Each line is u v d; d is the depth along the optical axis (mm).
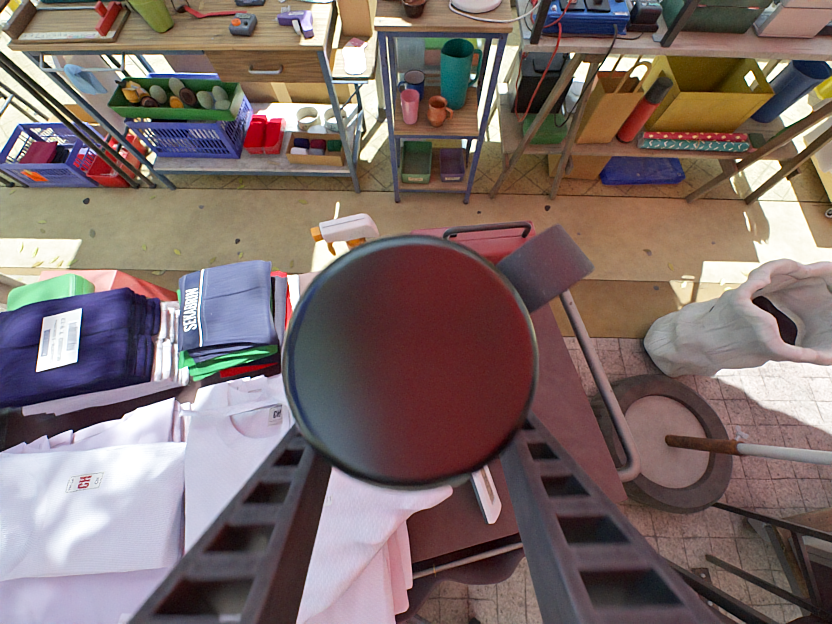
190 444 412
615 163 1666
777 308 1068
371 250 52
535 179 1692
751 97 1272
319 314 50
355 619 350
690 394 1152
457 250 52
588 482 59
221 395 435
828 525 1004
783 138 1258
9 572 392
